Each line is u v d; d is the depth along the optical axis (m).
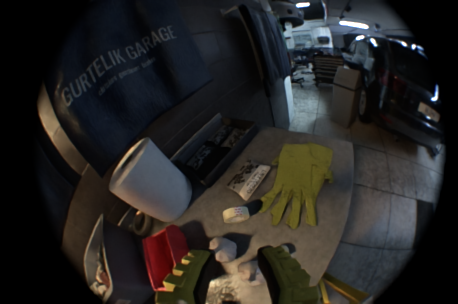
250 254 0.172
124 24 0.088
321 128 1.464
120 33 0.097
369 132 1.026
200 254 0.060
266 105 1.032
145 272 0.126
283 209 0.218
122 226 0.248
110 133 0.162
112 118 0.165
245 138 0.394
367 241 0.335
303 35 4.136
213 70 0.535
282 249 0.063
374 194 0.568
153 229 0.261
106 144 0.151
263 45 0.563
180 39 0.227
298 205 0.210
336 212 0.166
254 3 0.562
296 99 2.279
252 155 0.372
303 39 4.312
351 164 0.219
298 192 0.232
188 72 0.282
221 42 0.509
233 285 0.122
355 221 0.540
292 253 0.147
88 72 0.071
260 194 0.270
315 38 3.866
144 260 0.169
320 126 1.498
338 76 1.018
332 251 0.113
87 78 0.075
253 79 0.807
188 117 0.503
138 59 0.180
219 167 0.336
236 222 0.232
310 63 4.958
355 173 0.834
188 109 0.493
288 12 1.182
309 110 1.858
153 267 0.120
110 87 0.135
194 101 0.506
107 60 0.100
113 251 0.098
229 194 0.297
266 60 0.627
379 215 0.405
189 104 0.490
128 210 0.286
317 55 1.852
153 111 0.258
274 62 0.725
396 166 0.513
